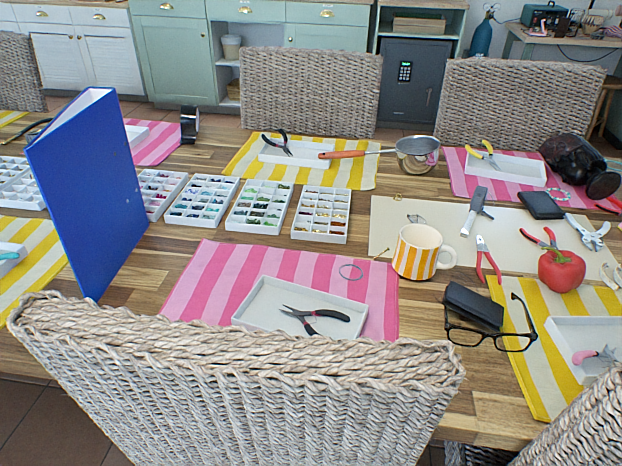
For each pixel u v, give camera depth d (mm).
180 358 403
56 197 650
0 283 821
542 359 701
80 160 705
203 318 759
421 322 763
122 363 406
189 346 409
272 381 387
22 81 1527
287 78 1395
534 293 827
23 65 1498
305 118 1450
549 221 1034
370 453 499
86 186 727
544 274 817
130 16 3365
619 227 1016
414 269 823
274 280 814
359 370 392
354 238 963
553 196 1130
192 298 798
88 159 727
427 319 769
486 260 908
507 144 1398
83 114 705
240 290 817
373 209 1062
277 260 893
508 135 1391
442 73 3103
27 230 958
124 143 846
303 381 382
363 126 1421
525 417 618
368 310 782
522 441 599
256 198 1068
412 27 2984
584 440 442
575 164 1134
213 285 828
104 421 579
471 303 746
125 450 658
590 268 893
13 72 1531
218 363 405
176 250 916
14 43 1471
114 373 432
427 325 757
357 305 767
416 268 821
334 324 748
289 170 1220
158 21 3191
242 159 1270
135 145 1333
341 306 784
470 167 1208
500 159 1285
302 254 909
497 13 3215
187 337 417
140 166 1225
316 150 1323
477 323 763
